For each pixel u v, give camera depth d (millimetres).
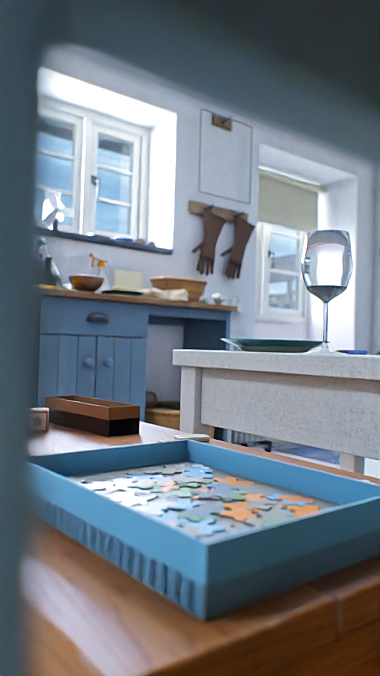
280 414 847
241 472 504
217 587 272
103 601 284
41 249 56
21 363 54
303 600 292
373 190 4072
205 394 997
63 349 2167
